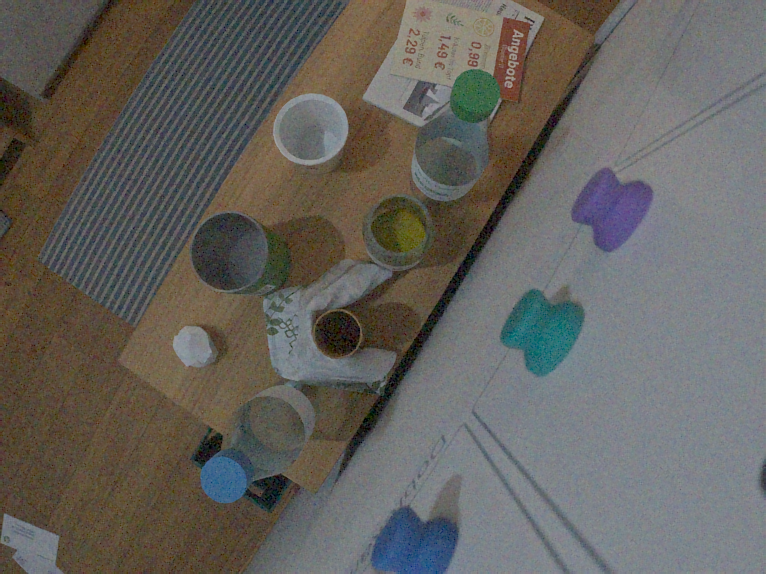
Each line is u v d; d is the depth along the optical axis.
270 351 0.521
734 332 0.070
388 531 0.131
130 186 1.398
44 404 1.381
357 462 0.483
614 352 0.107
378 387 0.519
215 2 1.416
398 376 0.612
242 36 1.411
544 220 0.315
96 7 1.341
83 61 1.418
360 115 0.531
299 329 0.516
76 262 1.391
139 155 1.401
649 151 0.159
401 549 0.121
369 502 0.308
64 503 1.369
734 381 0.064
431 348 0.478
